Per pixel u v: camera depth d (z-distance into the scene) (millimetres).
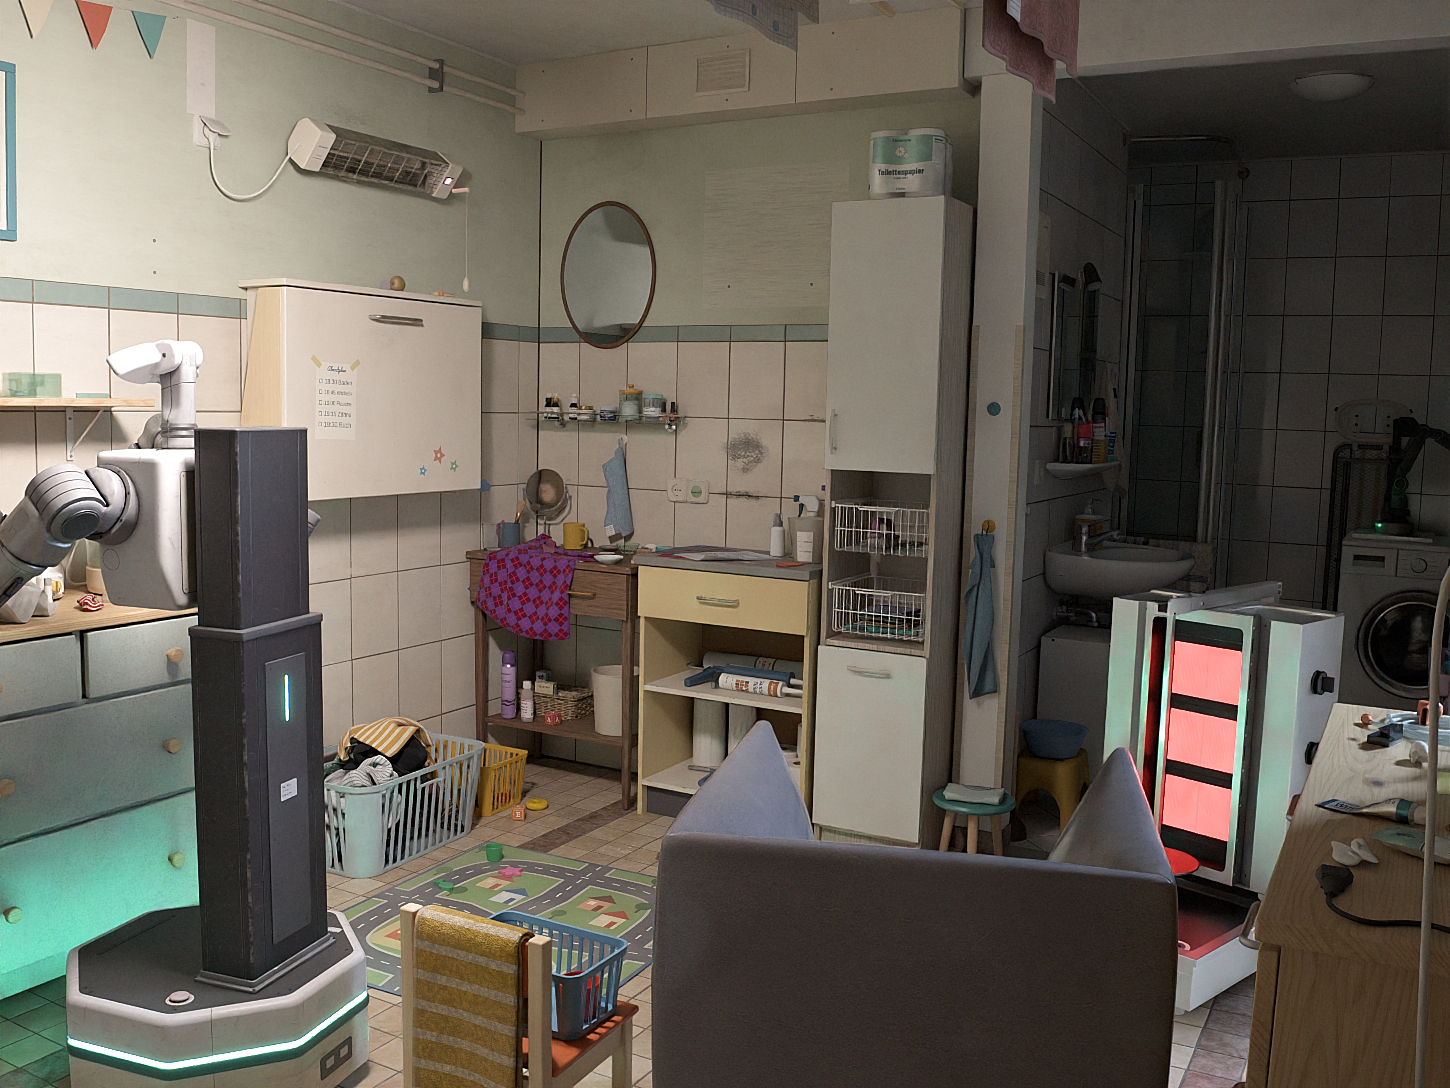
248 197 3355
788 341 4112
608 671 4355
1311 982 1146
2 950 2522
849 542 3875
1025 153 3571
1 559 2077
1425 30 3054
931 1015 1688
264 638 2227
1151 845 1750
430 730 4245
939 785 3785
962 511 3778
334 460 3533
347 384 3553
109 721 2712
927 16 3638
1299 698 2923
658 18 3795
